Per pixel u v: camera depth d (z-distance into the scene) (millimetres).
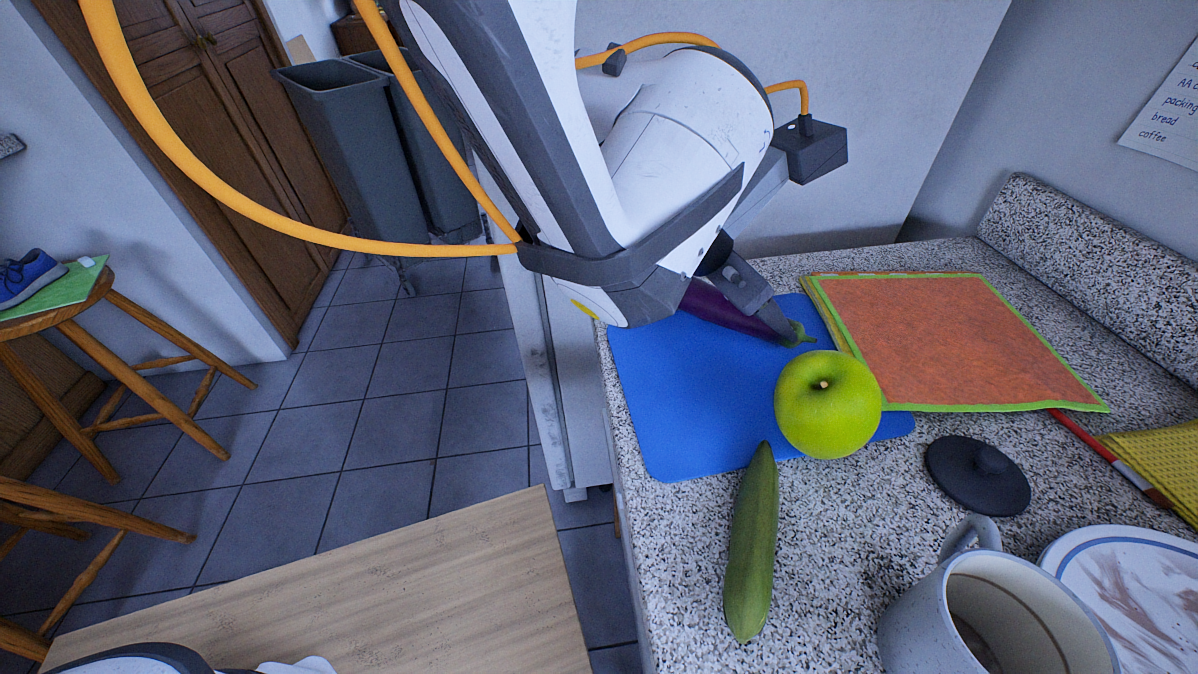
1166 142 480
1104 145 535
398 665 388
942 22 575
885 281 602
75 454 1536
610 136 274
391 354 1847
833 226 774
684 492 404
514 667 385
